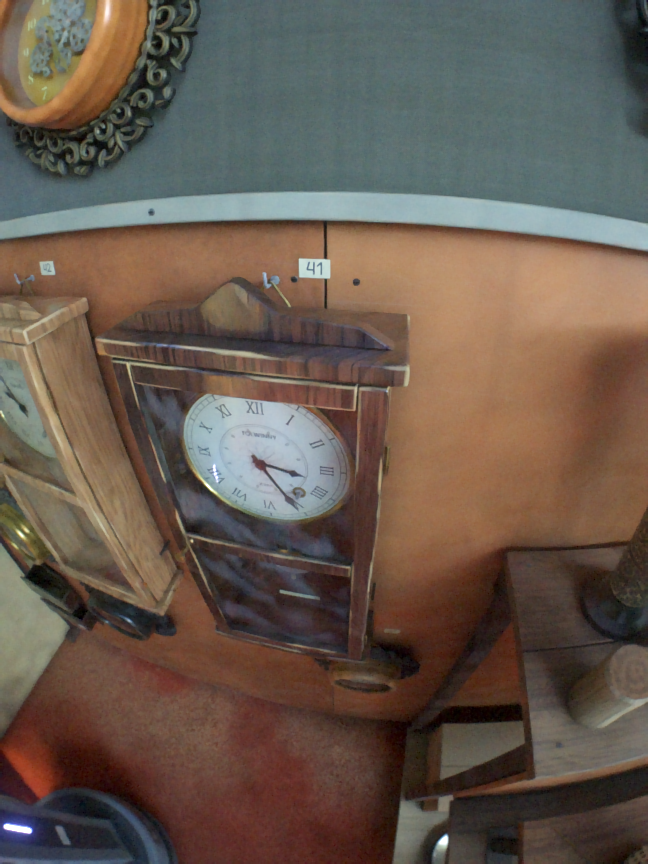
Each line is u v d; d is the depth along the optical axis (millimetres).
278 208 303
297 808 620
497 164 279
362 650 489
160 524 572
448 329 359
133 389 302
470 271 334
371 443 282
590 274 313
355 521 323
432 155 286
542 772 182
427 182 295
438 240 328
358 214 295
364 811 615
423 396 391
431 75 260
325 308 379
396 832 504
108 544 447
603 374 348
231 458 369
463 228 320
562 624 333
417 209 286
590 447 384
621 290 313
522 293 333
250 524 495
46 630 960
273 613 552
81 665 959
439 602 540
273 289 371
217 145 308
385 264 344
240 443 358
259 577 559
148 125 286
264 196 301
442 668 661
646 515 292
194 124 303
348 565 360
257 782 694
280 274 364
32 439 444
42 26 224
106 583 536
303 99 282
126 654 1059
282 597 578
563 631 324
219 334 288
